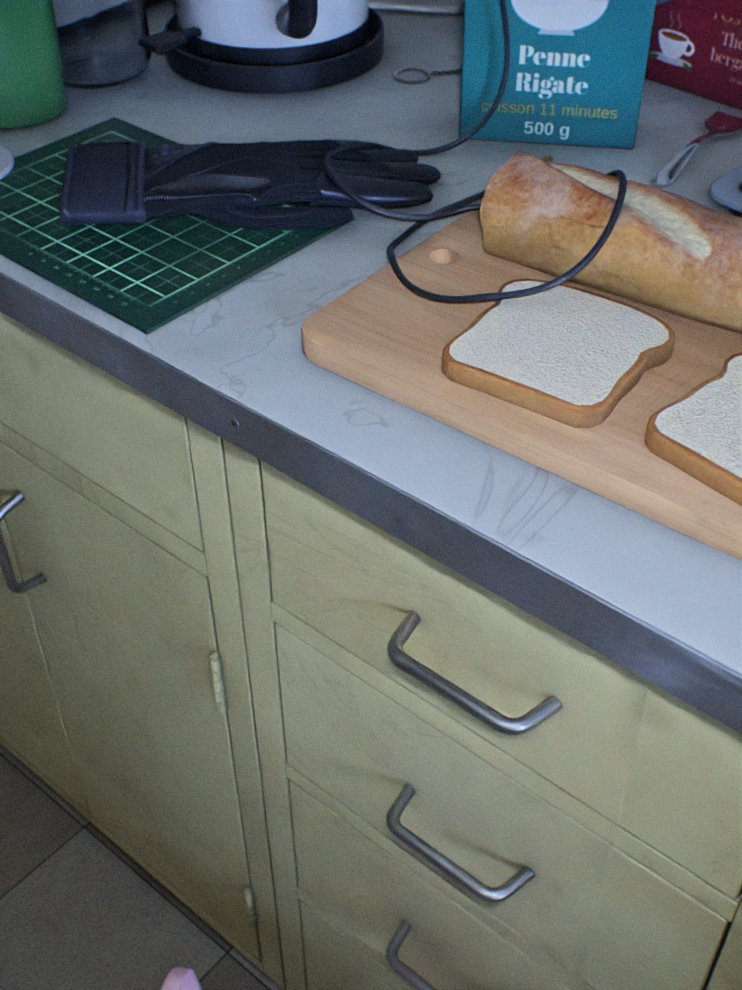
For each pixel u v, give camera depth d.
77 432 0.829
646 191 0.630
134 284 0.687
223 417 0.619
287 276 0.698
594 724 0.605
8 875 1.373
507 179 0.654
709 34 0.866
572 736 0.623
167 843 1.177
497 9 0.777
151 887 1.360
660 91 0.905
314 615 0.739
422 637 0.670
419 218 0.723
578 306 0.618
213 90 0.912
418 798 0.774
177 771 1.051
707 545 0.520
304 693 0.805
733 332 0.620
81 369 0.776
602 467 0.536
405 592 0.658
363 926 0.950
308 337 0.620
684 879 0.623
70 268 0.701
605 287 0.640
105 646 1.009
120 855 1.392
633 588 0.500
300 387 0.612
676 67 0.899
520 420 0.564
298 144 0.799
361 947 0.977
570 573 0.507
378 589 0.674
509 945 0.797
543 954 0.771
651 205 0.625
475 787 0.718
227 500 0.739
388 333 0.622
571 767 0.638
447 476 0.557
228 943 1.307
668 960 0.674
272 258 0.709
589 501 0.543
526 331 0.601
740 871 0.588
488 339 0.595
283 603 0.758
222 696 0.889
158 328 0.656
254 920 1.110
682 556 0.515
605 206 0.625
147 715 1.028
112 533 0.878
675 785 0.586
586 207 0.631
